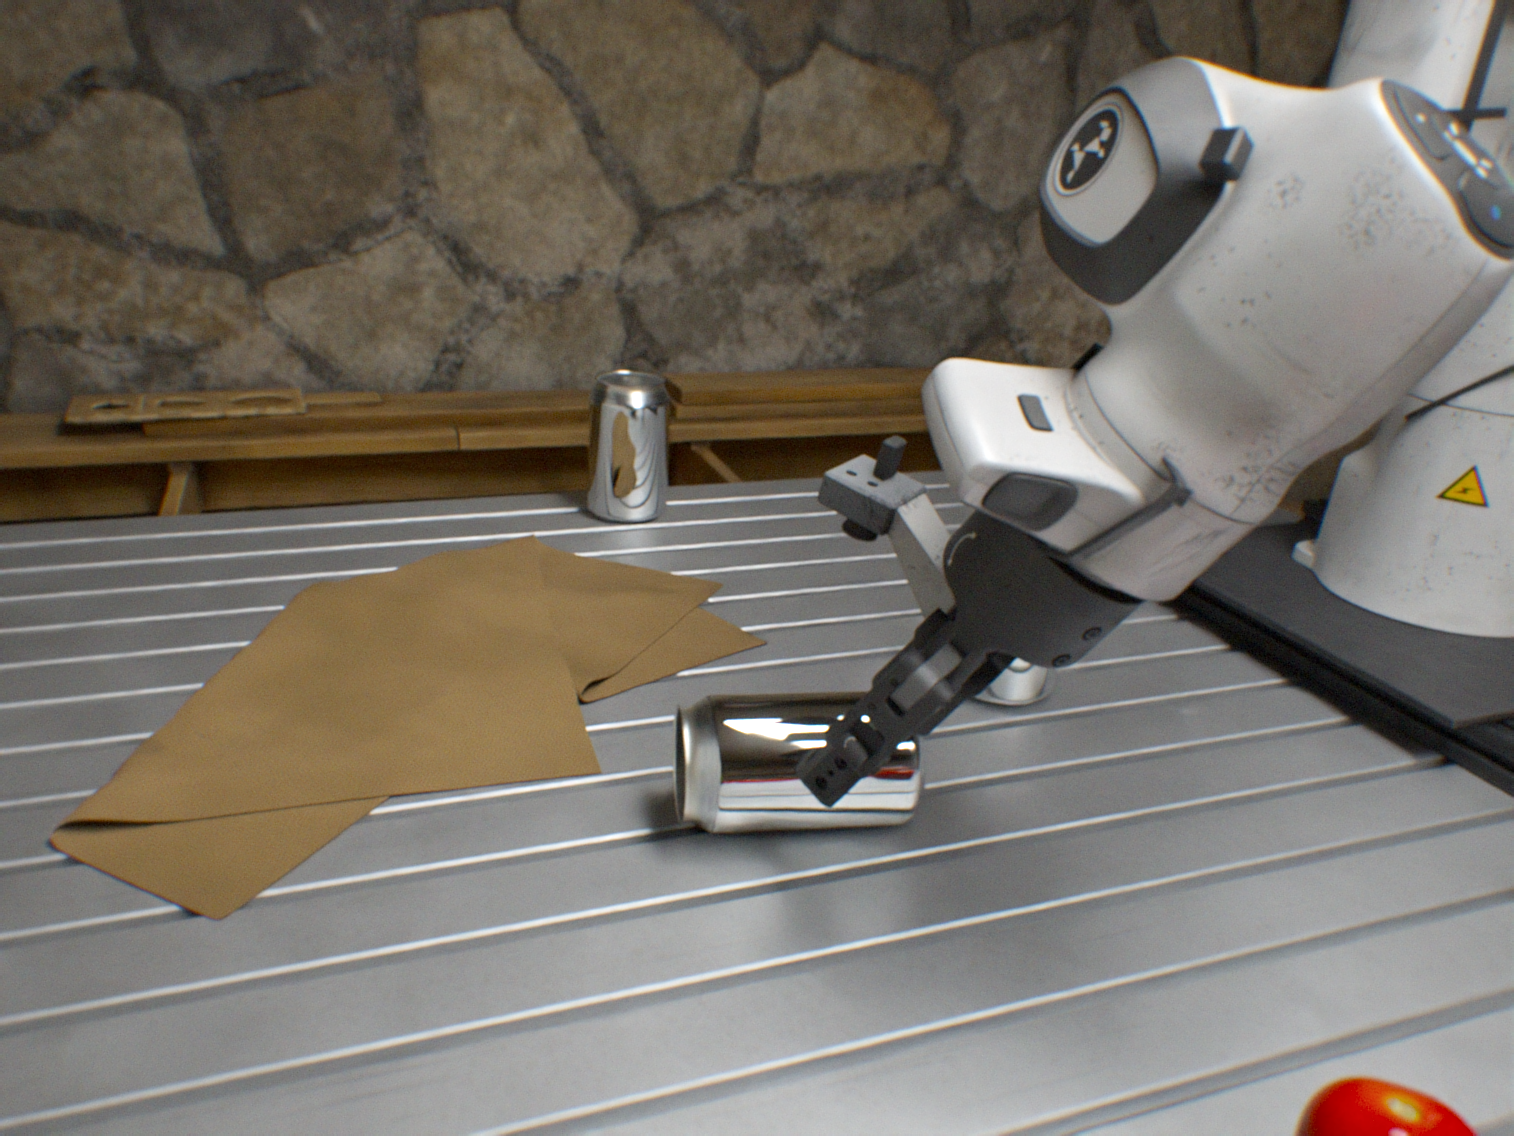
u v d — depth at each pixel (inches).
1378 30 19.80
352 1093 16.44
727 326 71.29
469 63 61.45
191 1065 16.73
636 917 20.71
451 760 24.45
